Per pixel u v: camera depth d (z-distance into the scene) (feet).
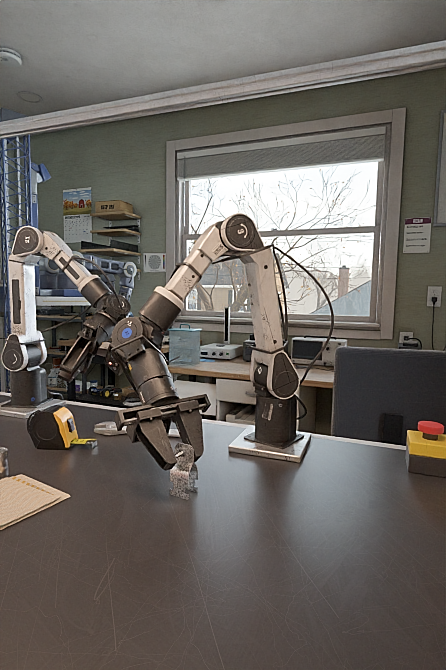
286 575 1.402
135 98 2.957
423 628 1.186
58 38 6.741
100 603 1.261
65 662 1.057
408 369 4.475
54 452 2.454
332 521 1.747
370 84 7.757
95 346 2.850
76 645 1.109
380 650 1.109
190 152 9.098
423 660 1.081
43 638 1.129
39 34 6.645
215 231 2.265
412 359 4.456
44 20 6.302
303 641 1.134
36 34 6.647
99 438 2.705
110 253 9.565
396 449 2.599
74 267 3.116
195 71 7.660
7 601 1.262
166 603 1.265
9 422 3.007
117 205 9.376
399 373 4.501
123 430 2.781
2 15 6.205
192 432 1.983
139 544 1.563
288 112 8.367
